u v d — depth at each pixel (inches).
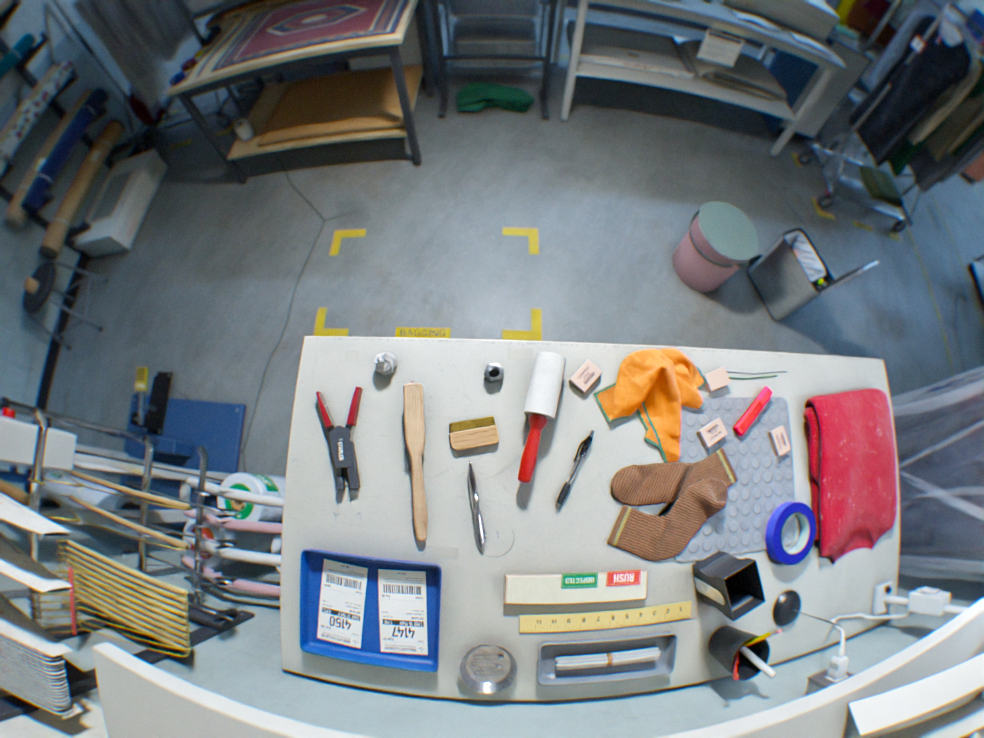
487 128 81.06
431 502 24.81
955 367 60.66
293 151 82.00
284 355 66.82
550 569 23.32
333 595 22.90
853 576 21.08
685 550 23.06
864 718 5.12
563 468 25.17
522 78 86.94
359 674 21.39
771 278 62.52
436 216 73.96
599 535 23.81
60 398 66.16
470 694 20.92
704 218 57.45
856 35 118.80
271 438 62.60
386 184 76.97
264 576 44.91
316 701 18.78
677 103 84.27
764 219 72.96
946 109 32.86
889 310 65.96
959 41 21.14
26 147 47.83
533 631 22.04
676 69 67.24
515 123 81.39
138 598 18.90
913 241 72.24
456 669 21.50
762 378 26.32
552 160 77.62
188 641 18.16
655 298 67.72
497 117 82.17
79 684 10.46
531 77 87.05
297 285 70.80
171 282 73.02
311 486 25.25
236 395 64.97
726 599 18.38
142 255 76.15
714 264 58.27
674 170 76.77
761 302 67.08
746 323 65.89
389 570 23.39
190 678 17.01
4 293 50.88
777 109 66.34
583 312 67.28
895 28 104.19
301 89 75.08
